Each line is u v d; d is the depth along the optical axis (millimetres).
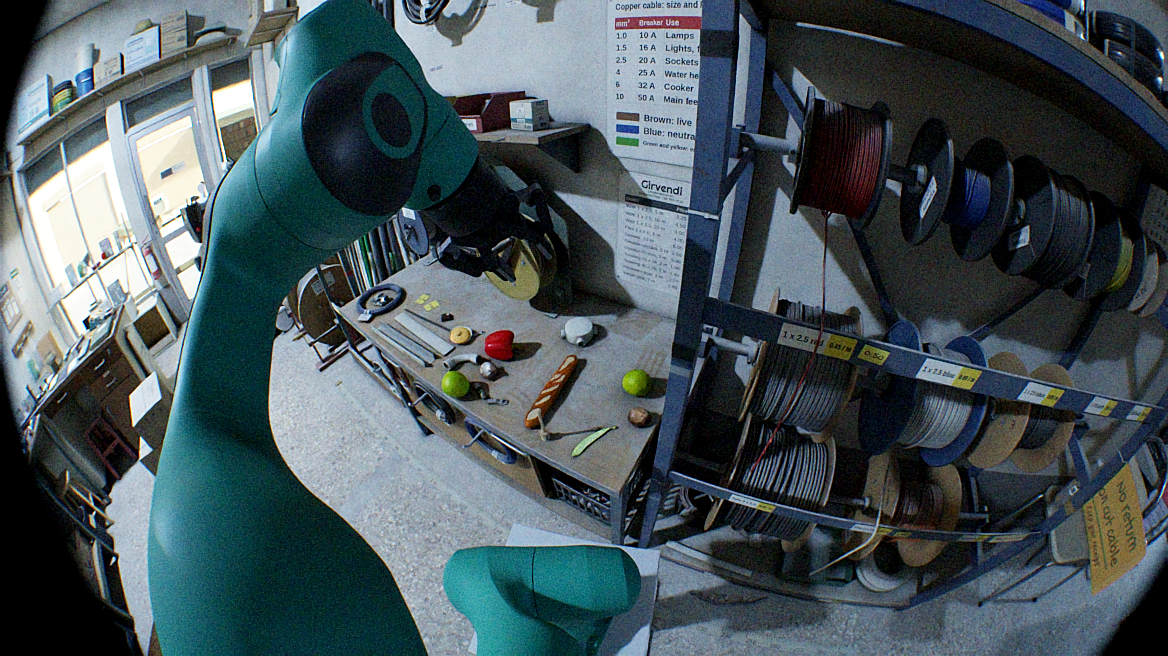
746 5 401
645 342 1010
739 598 890
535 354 958
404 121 166
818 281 835
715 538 1064
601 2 765
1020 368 412
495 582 271
